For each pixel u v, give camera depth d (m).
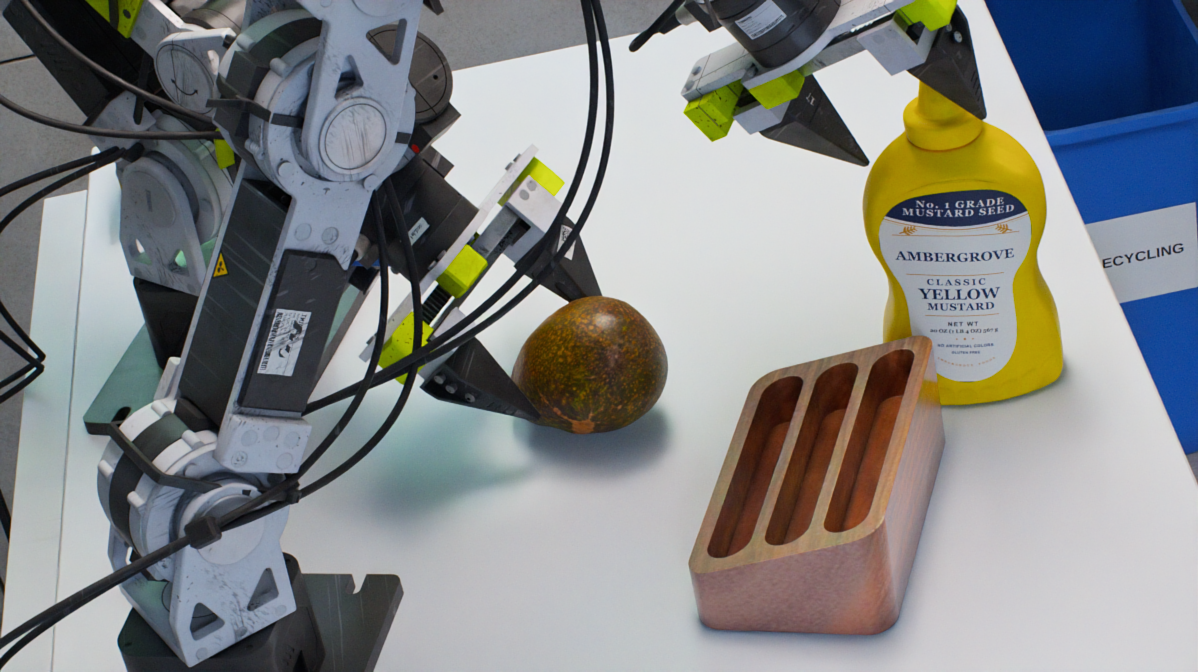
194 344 1.413
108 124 1.643
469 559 1.557
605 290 1.739
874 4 1.436
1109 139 2.704
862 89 1.873
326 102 1.326
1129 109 3.051
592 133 1.421
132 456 1.391
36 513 1.661
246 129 1.342
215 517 1.385
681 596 1.503
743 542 1.512
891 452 1.465
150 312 1.708
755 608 1.460
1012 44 3.006
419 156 1.590
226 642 1.421
